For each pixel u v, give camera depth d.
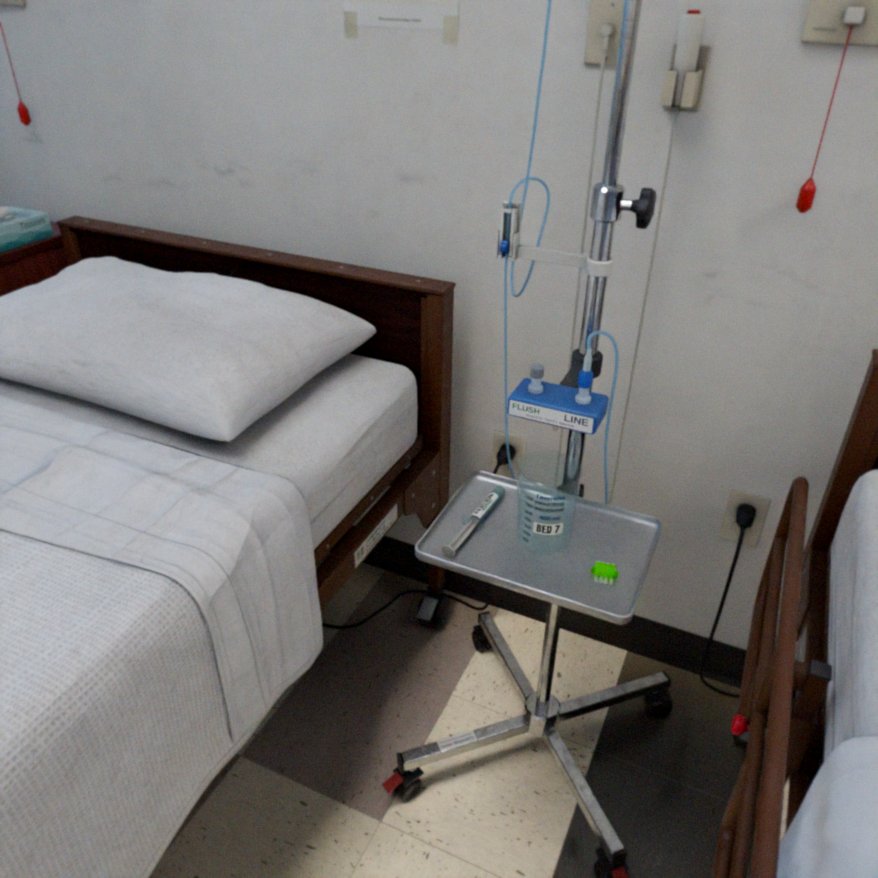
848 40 0.979
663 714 1.519
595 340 0.995
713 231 1.188
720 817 1.346
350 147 1.384
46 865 0.735
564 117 1.201
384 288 1.359
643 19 1.090
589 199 1.246
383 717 1.515
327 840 1.300
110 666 0.770
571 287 1.333
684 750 1.461
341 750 1.449
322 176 1.438
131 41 1.474
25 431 1.099
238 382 1.081
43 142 1.700
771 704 0.726
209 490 0.991
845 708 0.770
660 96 1.128
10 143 1.745
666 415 1.373
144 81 1.506
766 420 1.298
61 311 1.209
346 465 1.156
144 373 1.102
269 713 1.519
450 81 1.250
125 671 0.782
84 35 1.514
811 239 1.134
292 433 1.142
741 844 0.732
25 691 0.719
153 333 1.134
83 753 0.744
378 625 1.727
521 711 1.532
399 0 1.221
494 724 1.391
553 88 1.187
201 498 0.965
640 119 1.155
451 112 1.274
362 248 1.477
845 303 1.157
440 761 1.433
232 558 0.911
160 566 0.868
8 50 1.616
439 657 1.649
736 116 1.099
